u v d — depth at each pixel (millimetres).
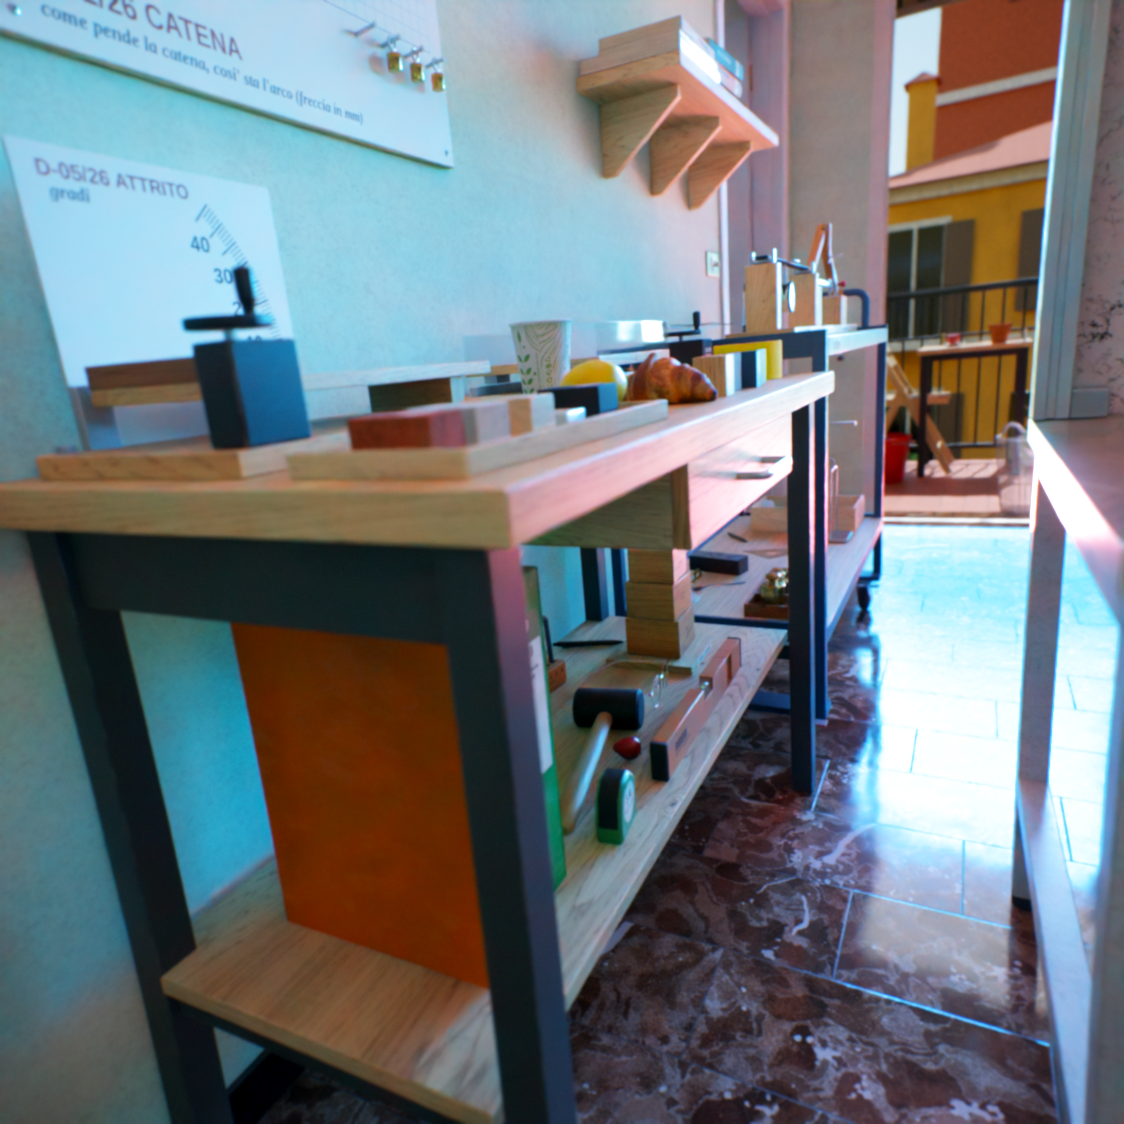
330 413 1037
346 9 1021
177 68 815
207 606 612
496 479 459
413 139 1145
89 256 683
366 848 741
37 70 714
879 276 3349
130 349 717
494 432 572
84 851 776
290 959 776
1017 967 1103
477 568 472
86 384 684
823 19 3212
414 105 1145
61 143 732
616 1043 1031
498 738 500
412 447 505
